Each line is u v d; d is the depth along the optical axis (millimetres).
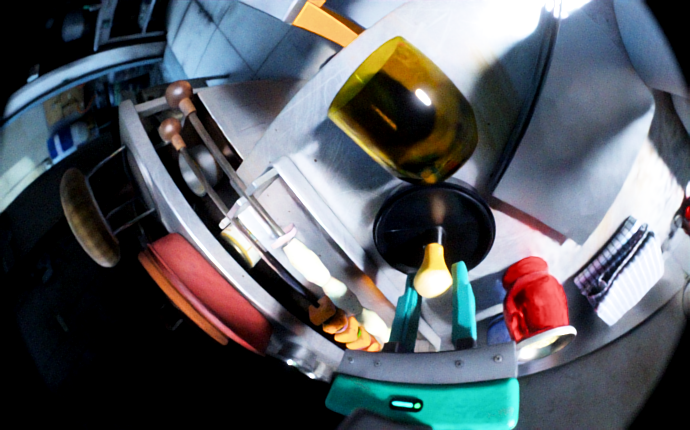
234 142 369
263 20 775
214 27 843
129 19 504
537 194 130
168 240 230
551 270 176
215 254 255
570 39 52
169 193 225
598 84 55
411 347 118
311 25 145
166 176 227
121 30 500
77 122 641
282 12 110
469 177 169
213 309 221
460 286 127
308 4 115
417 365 84
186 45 963
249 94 450
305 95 180
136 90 1170
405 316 134
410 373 82
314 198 230
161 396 355
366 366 100
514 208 164
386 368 92
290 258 212
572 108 81
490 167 156
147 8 507
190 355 607
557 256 164
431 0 98
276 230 208
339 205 239
